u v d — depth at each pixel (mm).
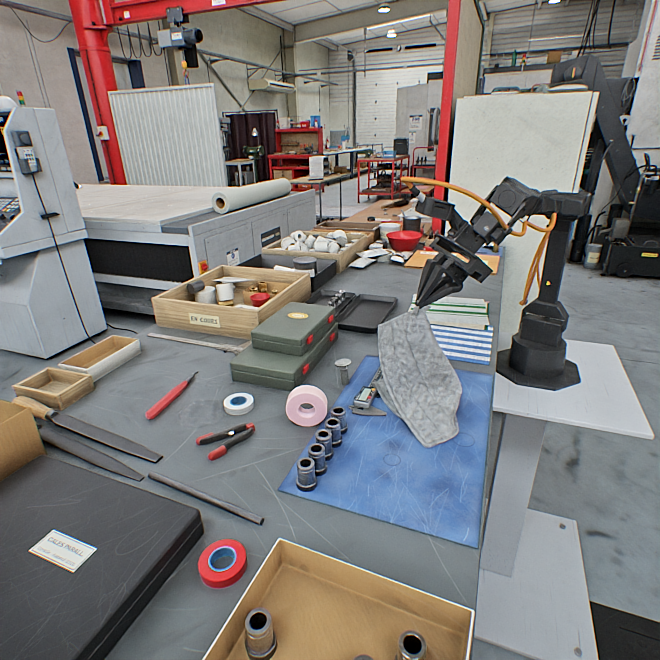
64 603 426
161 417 773
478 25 2354
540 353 1036
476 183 1783
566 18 14168
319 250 1551
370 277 1490
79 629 402
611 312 3330
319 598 460
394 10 12492
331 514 566
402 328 722
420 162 9881
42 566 463
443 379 741
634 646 1179
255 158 10436
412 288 1374
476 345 995
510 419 1148
